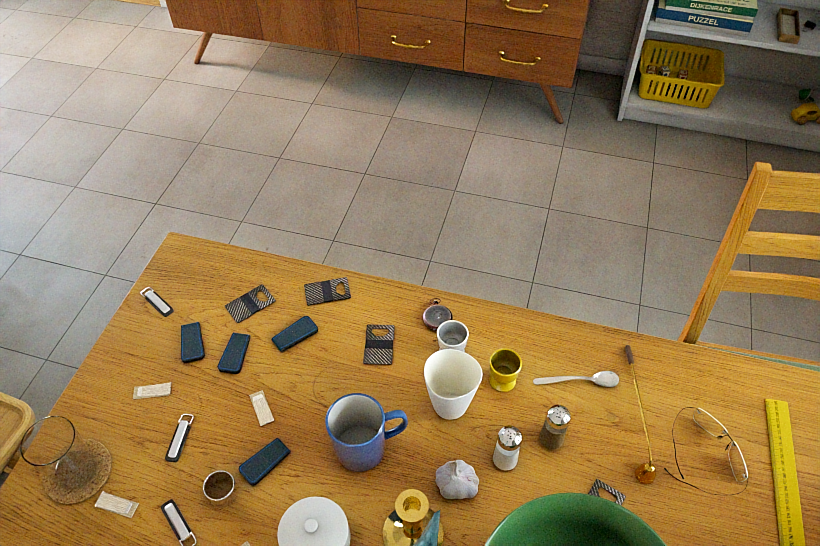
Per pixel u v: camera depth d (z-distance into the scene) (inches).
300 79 111.97
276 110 107.08
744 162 98.32
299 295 47.60
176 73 113.68
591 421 41.37
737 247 50.51
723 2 88.10
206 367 44.12
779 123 98.32
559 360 44.06
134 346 45.19
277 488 39.08
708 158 98.92
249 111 107.05
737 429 40.85
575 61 93.16
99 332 81.63
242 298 47.31
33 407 75.48
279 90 110.24
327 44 102.36
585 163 98.56
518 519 34.29
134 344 45.28
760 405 41.81
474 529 37.48
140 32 121.65
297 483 39.25
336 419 39.25
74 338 81.14
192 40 119.67
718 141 101.20
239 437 41.07
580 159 99.10
